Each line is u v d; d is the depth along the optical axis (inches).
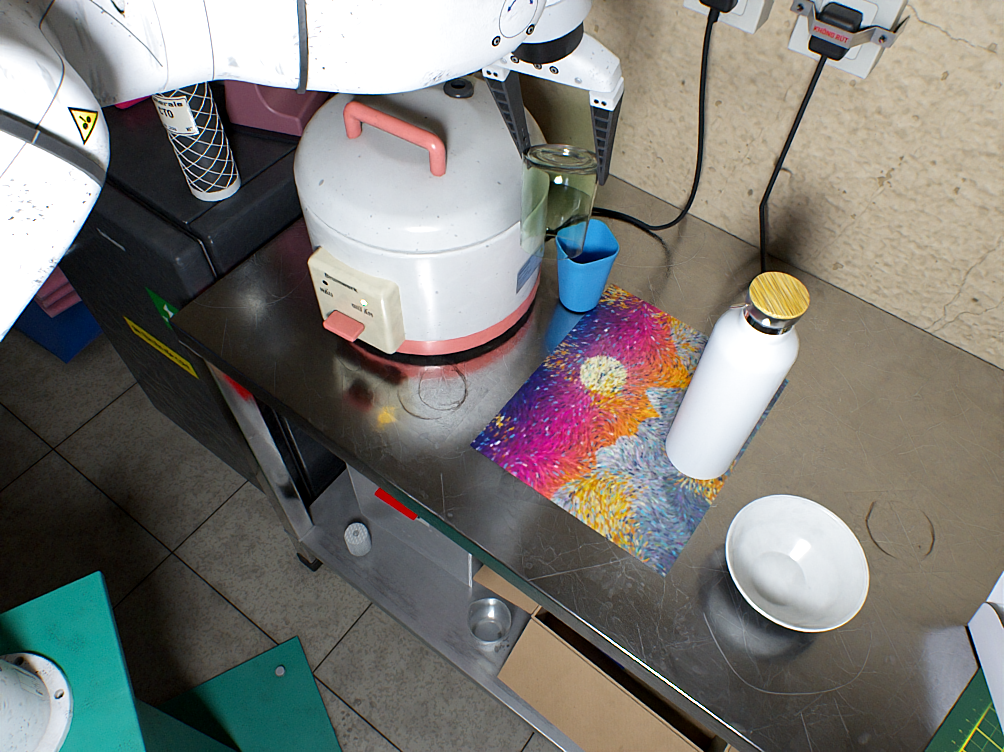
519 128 26.39
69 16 11.76
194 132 33.56
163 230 35.66
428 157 28.49
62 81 10.31
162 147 38.97
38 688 26.45
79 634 28.69
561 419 32.31
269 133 39.57
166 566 60.06
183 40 13.09
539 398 32.88
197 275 36.21
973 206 30.68
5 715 24.15
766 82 32.49
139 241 35.72
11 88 9.79
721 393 25.93
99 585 29.77
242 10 13.31
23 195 10.49
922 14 27.14
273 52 13.98
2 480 63.74
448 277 29.41
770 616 25.70
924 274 34.09
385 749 53.19
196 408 54.62
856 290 36.92
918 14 27.22
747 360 24.24
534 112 41.98
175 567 60.04
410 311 30.97
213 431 56.61
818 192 34.55
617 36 35.45
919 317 35.77
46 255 11.49
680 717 48.90
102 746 26.57
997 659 25.82
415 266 28.65
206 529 61.92
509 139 29.77
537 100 41.24
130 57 12.69
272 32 13.64
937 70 28.08
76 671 27.94
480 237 28.31
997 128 28.17
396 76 14.92
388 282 29.43
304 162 29.18
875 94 30.04
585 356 34.25
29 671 27.51
